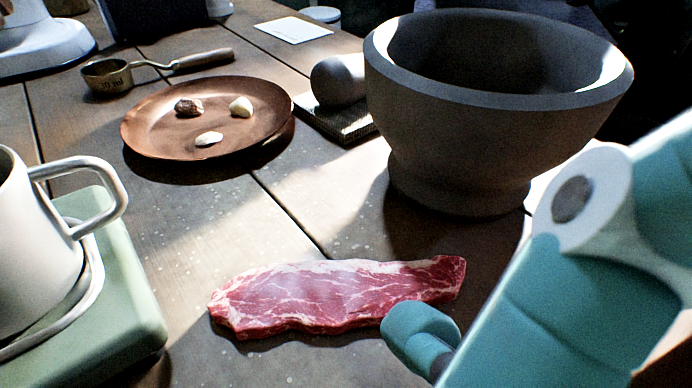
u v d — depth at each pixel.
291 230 0.239
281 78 0.412
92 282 0.172
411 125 0.189
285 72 0.424
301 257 0.222
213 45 0.493
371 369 0.172
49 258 0.156
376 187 0.270
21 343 0.150
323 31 0.522
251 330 0.178
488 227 0.240
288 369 0.173
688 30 1.466
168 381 0.169
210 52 0.431
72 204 0.216
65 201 0.218
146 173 0.285
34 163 0.297
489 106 0.161
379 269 0.204
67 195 0.222
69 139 0.323
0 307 0.143
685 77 1.532
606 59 0.198
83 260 0.184
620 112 1.768
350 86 0.305
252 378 0.170
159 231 0.239
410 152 0.204
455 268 0.203
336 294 0.191
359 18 2.875
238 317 0.182
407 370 0.172
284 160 0.296
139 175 0.283
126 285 0.173
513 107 0.159
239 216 0.249
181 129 0.327
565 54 0.231
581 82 0.217
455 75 0.279
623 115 1.764
